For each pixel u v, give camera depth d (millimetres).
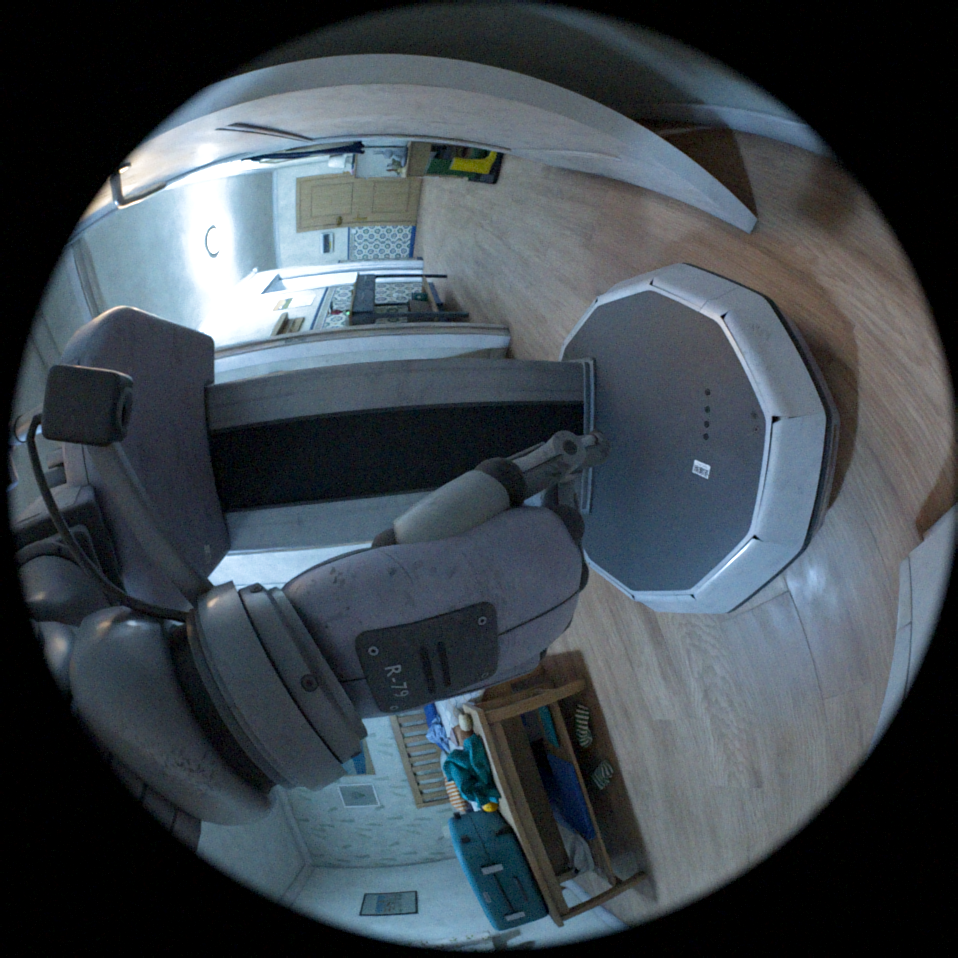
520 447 500
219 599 52
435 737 1705
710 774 391
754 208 267
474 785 777
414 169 1566
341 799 1720
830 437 196
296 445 389
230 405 341
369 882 917
